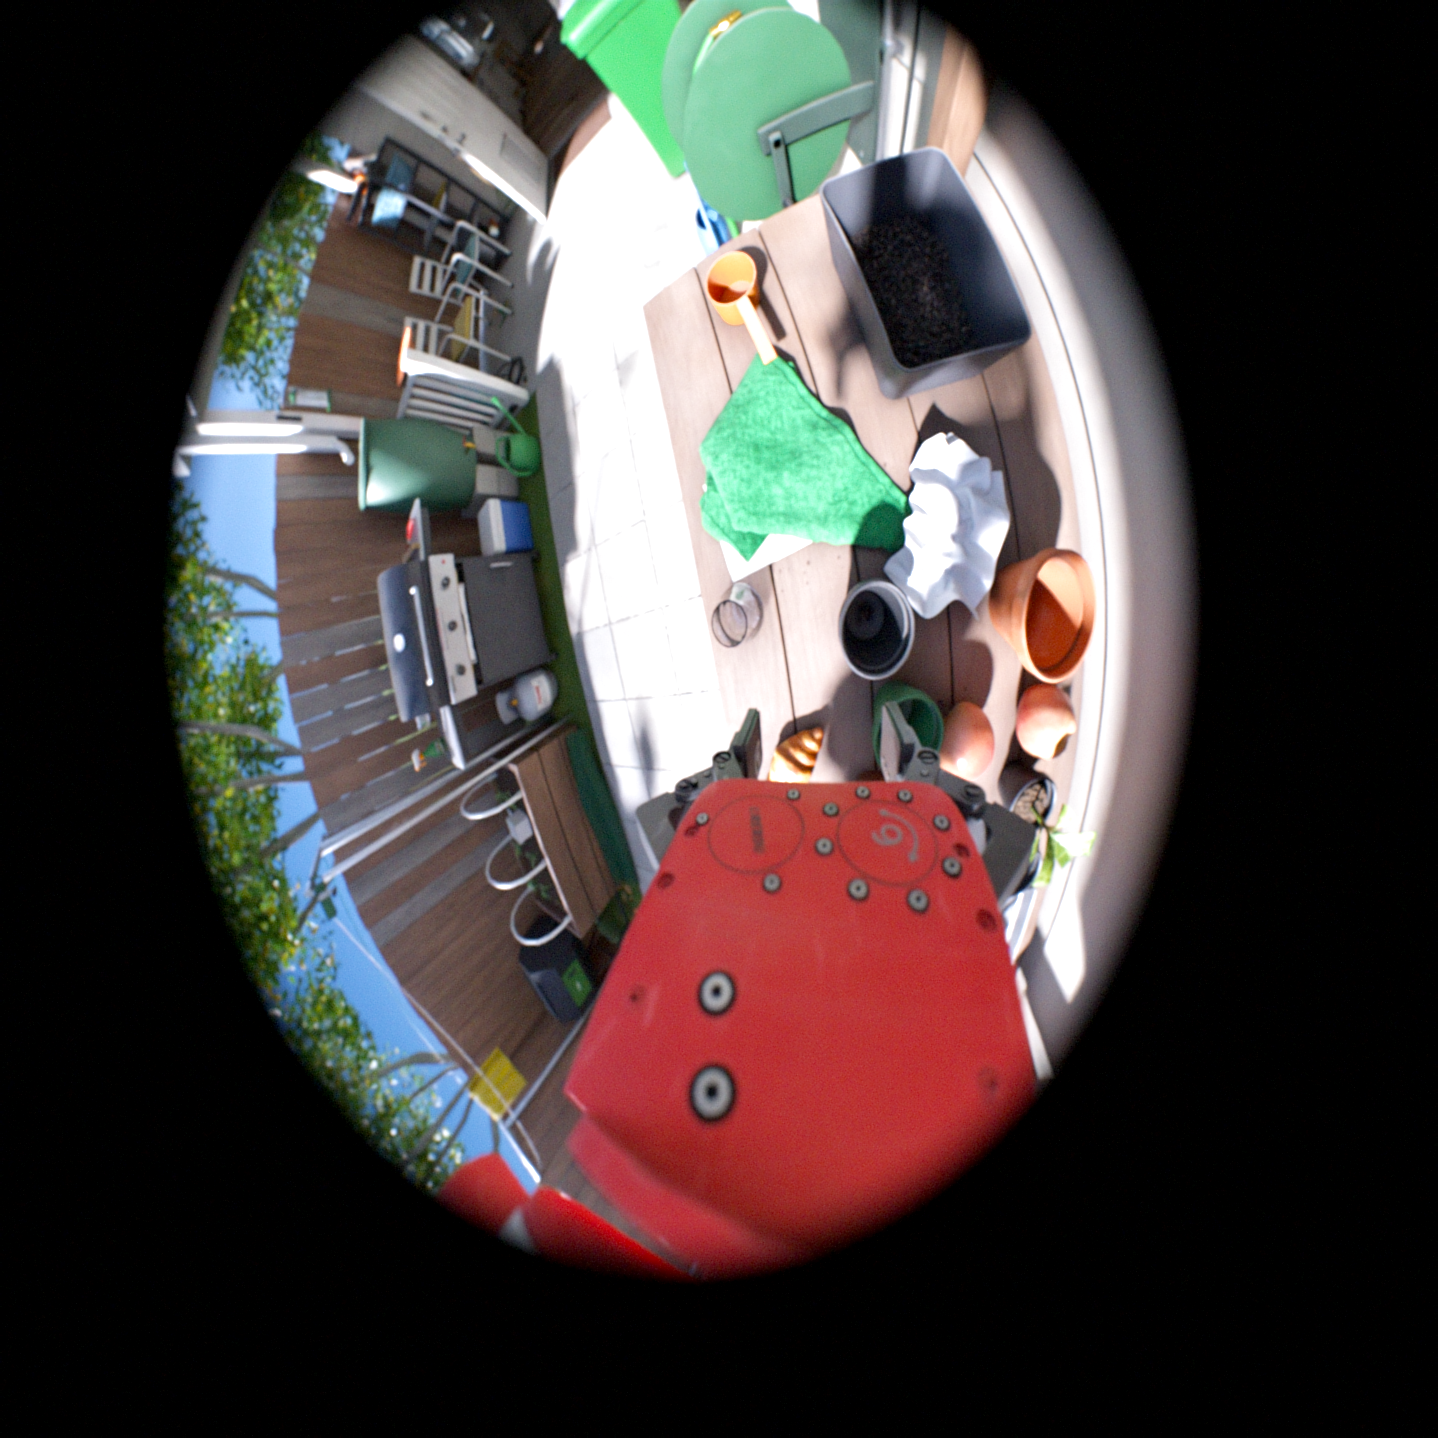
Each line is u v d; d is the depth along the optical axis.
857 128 0.274
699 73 0.198
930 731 0.251
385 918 0.908
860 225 0.222
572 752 1.826
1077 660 0.131
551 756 1.730
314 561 0.945
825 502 0.324
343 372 1.041
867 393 0.287
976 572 0.227
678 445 0.423
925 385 0.227
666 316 0.401
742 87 0.219
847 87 0.189
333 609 1.048
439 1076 2.078
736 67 0.189
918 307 0.229
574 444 1.664
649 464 1.421
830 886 0.050
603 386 1.505
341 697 1.032
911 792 0.068
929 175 0.138
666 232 1.178
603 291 1.426
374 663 1.265
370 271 1.073
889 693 0.284
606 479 1.568
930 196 0.157
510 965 1.522
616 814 1.862
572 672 1.918
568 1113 0.872
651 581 1.501
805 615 0.365
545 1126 0.762
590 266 1.451
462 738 1.266
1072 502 0.161
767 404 0.327
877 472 0.293
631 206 1.248
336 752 0.940
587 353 1.537
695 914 0.054
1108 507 0.114
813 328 0.304
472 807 1.697
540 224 1.656
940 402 0.243
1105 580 0.131
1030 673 0.214
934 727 0.244
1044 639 0.179
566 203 1.493
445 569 1.246
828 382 0.309
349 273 0.914
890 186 0.168
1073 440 0.150
